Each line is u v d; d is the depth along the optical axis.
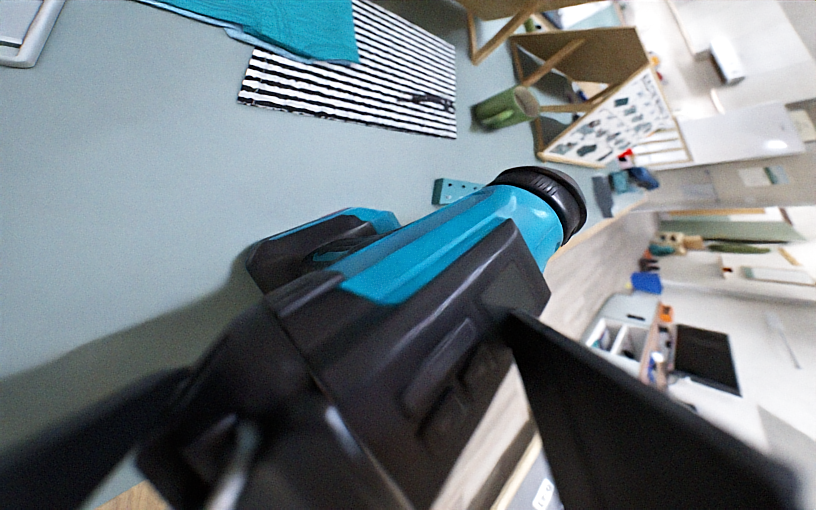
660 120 0.719
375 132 0.274
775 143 1.929
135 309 0.136
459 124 0.384
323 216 0.205
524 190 0.137
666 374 1.520
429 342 0.057
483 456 0.921
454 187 0.315
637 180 1.123
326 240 0.177
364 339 0.052
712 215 6.381
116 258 0.136
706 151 2.196
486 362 0.065
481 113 0.410
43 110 0.133
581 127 0.507
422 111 0.331
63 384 0.117
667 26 3.094
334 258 0.142
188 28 0.186
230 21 0.198
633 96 0.495
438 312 0.061
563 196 0.145
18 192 0.122
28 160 0.126
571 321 1.629
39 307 0.118
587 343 1.566
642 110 0.584
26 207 0.122
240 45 0.206
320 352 0.051
